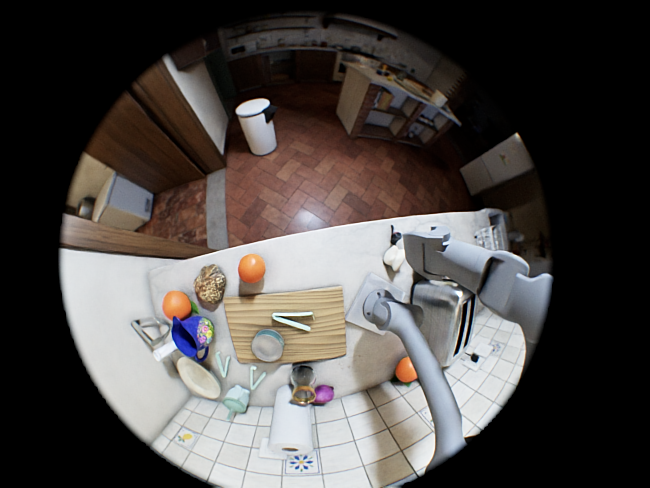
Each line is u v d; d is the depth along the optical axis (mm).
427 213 1395
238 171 1324
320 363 376
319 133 1396
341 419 262
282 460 112
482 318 356
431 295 306
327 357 363
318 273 393
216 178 1308
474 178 1213
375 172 1389
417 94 520
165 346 276
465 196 1490
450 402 59
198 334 275
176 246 570
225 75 847
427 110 819
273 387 362
